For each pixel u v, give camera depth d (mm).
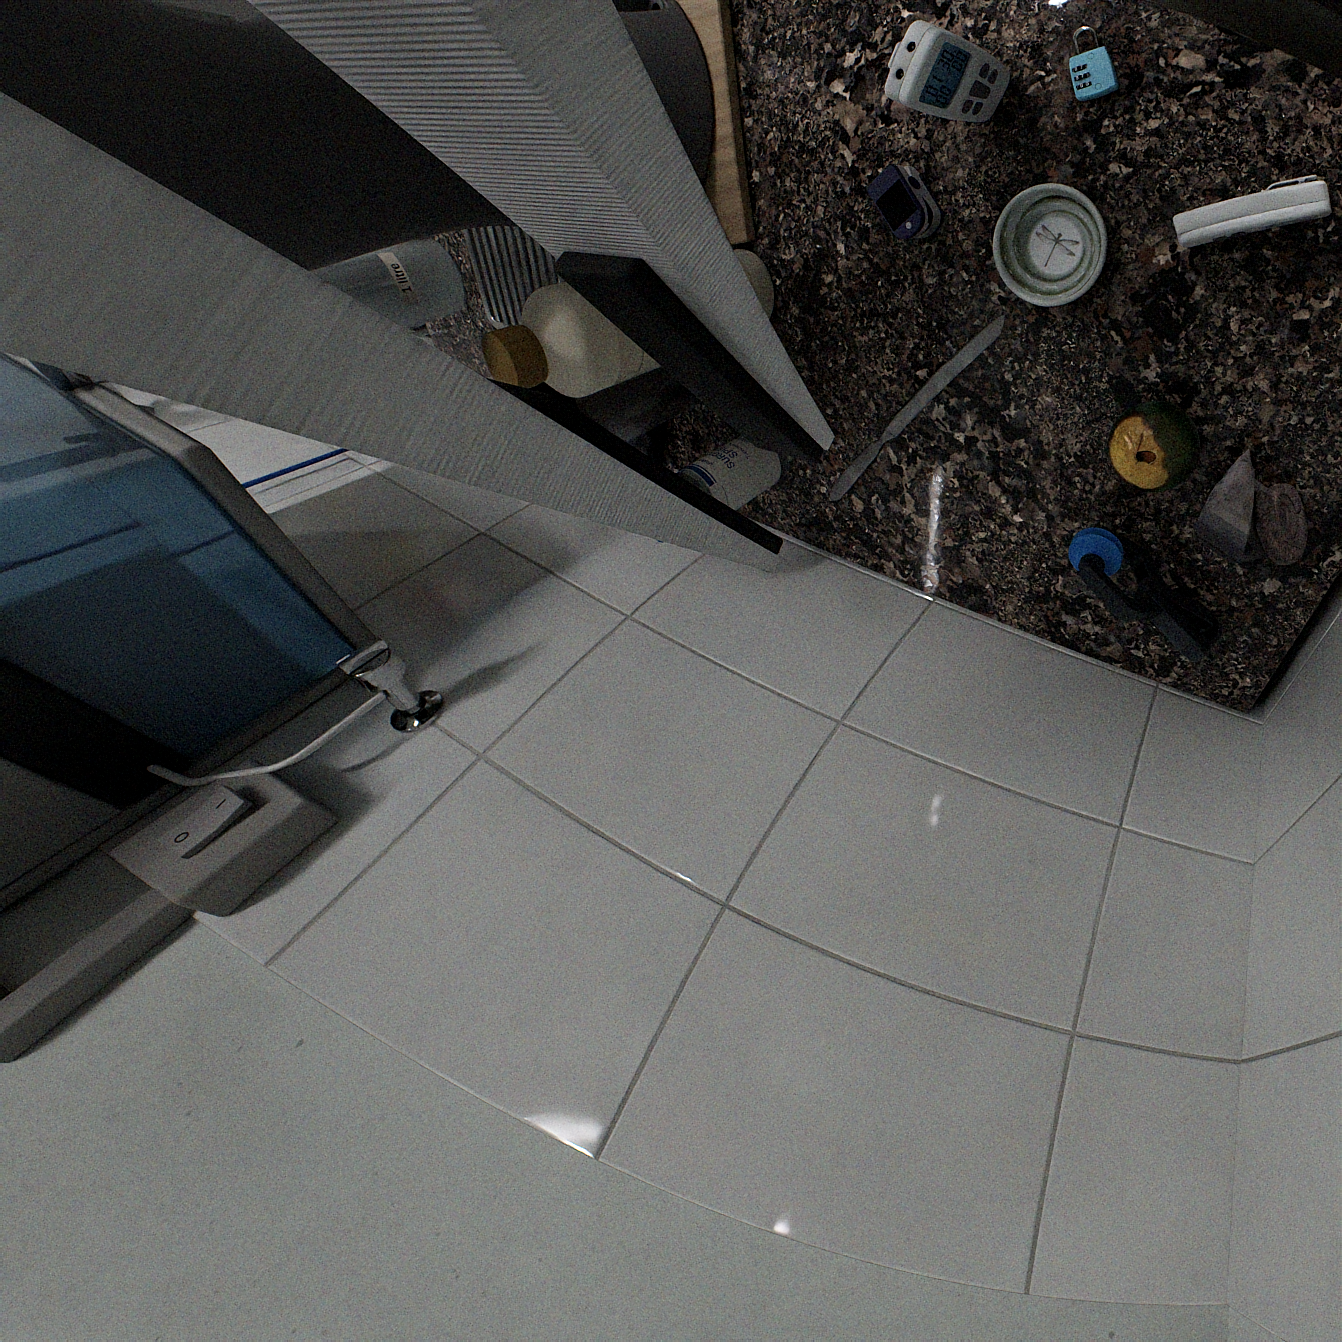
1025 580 564
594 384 209
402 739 158
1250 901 513
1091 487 494
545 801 223
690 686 360
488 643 241
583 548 353
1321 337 403
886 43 228
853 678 467
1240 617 590
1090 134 298
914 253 345
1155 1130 325
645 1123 156
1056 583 566
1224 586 564
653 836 270
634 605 363
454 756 184
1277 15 297
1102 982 395
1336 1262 192
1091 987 388
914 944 343
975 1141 265
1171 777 578
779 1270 147
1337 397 435
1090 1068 340
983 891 401
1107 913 441
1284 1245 231
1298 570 549
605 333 199
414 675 181
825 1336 134
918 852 394
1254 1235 259
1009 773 490
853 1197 200
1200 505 505
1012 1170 262
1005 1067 313
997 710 531
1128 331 401
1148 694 647
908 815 411
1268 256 363
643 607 369
